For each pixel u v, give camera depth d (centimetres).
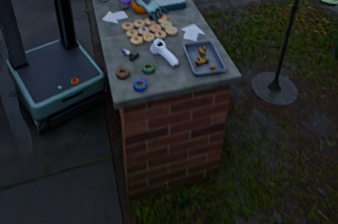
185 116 173.5
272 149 226.9
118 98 151.1
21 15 338.6
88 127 234.9
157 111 165.0
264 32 327.4
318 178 212.9
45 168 210.7
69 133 230.8
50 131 231.8
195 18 203.6
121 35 187.8
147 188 195.3
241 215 193.2
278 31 332.2
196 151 191.8
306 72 285.9
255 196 201.1
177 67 168.4
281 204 199.2
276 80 265.0
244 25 338.7
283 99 261.3
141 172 186.1
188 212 192.6
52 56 252.1
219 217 191.8
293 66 292.7
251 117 245.0
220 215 191.1
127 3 206.1
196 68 168.0
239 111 250.7
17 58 237.5
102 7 209.6
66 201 195.9
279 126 241.8
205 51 178.7
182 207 193.9
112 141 226.8
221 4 368.8
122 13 204.9
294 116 249.6
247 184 204.8
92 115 243.0
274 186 207.2
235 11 358.8
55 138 227.6
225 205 194.8
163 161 187.2
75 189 201.3
